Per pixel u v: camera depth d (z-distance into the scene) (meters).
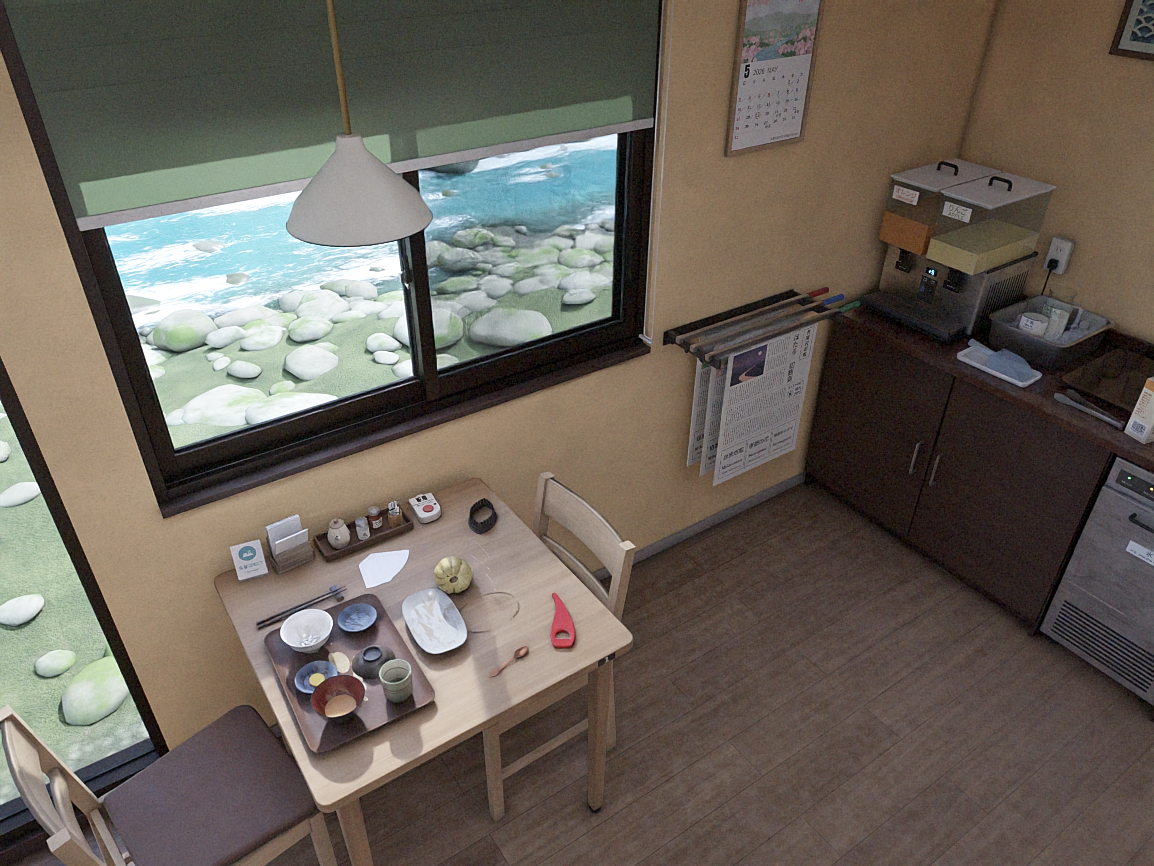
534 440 2.650
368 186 1.442
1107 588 2.665
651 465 3.048
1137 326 2.892
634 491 3.063
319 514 2.313
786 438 3.081
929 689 2.773
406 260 2.115
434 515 2.346
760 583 3.179
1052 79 2.869
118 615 2.107
